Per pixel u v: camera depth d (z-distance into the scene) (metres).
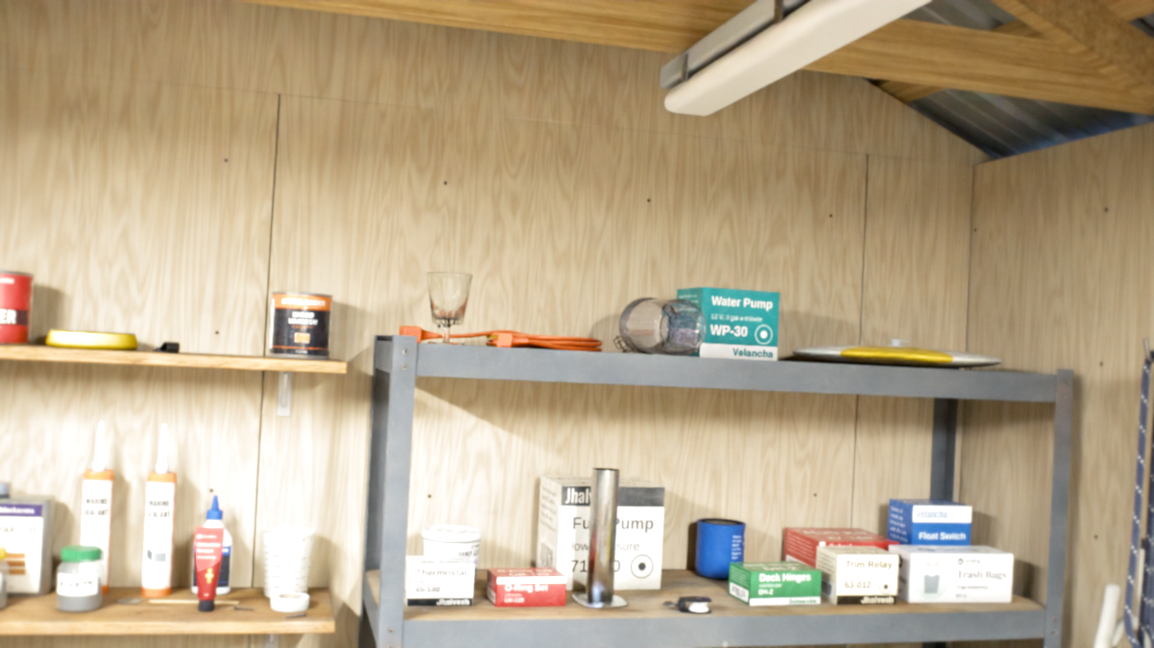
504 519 2.175
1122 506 1.951
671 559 2.260
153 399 2.013
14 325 1.828
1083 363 2.070
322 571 2.086
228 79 2.051
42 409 1.966
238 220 2.054
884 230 2.388
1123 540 1.943
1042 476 2.165
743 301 2.077
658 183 2.260
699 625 1.850
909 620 1.949
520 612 1.824
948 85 1.754
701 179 2.284
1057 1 1.736
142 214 2.011
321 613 1.883
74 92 1.984
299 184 2.082
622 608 1.890
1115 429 1.979
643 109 2.254
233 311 2.050
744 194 2.307
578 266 2.217
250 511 2.054
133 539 2.002
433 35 2.148
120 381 1.999
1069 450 2.033
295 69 2.082
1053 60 1.779
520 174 2.189
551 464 2.199
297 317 1.954
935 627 1.962
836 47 1.311
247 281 2.057
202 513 2.033
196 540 1.855
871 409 2.377
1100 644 1.830
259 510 2.059
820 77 2.354
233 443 2.048
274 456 2.066
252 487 2.056
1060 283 2.145
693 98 1.617
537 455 2.192
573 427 2.211
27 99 1.964
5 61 1.955
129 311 2.004
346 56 2.106
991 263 2.364
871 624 1.930
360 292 2.109
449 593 1.842
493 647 1.762
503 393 2.176
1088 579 2.023
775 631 1.884
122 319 2.001
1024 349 2.241
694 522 2.273
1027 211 2.255
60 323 1.975
